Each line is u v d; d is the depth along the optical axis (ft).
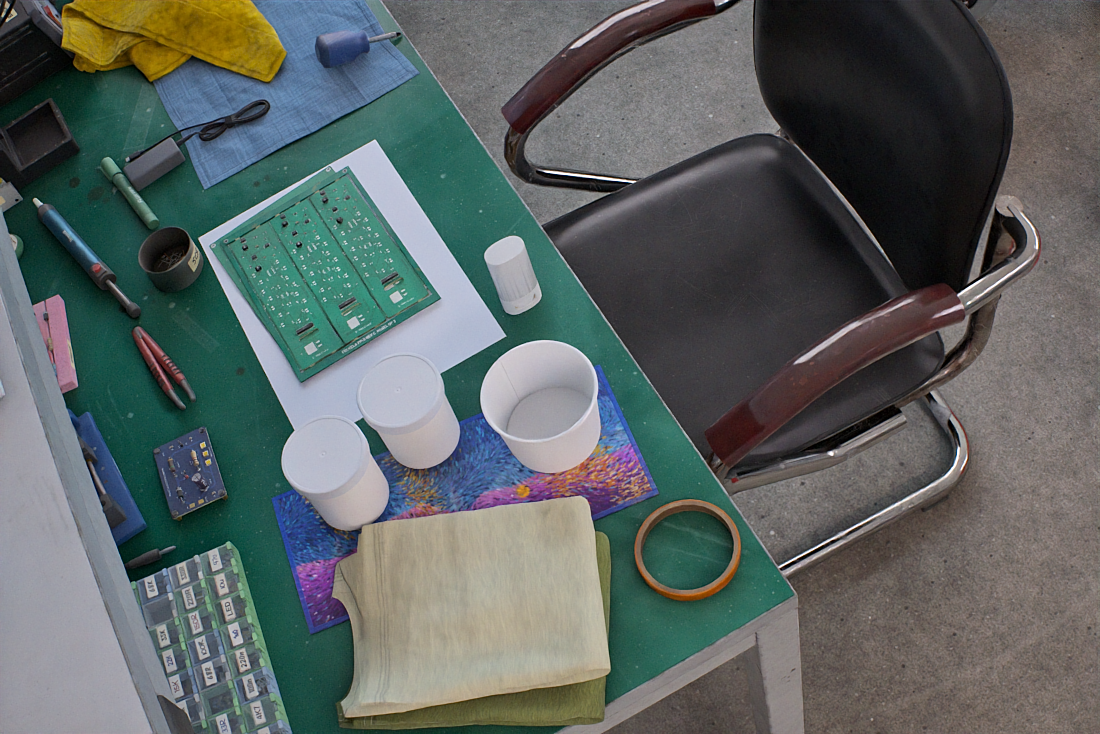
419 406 3.710
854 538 6.228
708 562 3.618
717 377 5.287
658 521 3.704
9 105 5.140
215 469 4.028
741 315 5.436
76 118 5.011
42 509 2.777
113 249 4.616
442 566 3.678
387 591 3.679
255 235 4.498
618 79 8.111
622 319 5.502
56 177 4.865
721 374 5.292
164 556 3.941
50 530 2.746
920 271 4.888
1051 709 5.721
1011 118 4.190
